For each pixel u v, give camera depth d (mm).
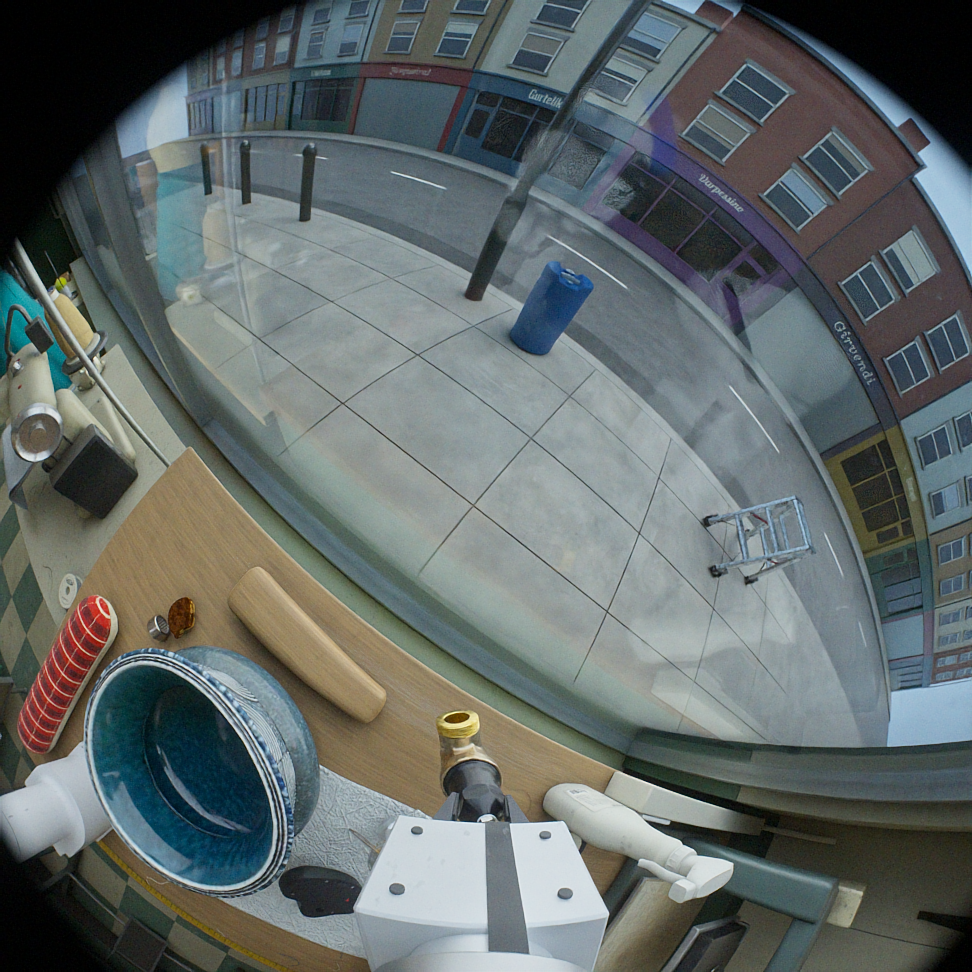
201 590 276
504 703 675
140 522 241
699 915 363
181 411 495
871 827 213
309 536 566
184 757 185
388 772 317
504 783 369
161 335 240
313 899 169
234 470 551
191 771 183
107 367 272
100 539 258
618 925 265
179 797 150
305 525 568
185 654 198
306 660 287
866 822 164
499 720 398
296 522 561
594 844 267
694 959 153
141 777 104
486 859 91
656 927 279
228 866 103
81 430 163
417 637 644
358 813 279
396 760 327
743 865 263
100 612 157
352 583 619
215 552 298
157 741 165
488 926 53
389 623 628
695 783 518
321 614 346
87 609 140
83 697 122
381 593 600
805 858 294
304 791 210
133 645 200
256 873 106
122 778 82
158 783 135
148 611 226
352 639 354
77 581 204
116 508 290
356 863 247
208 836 124
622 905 313
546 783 391
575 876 81
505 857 94
